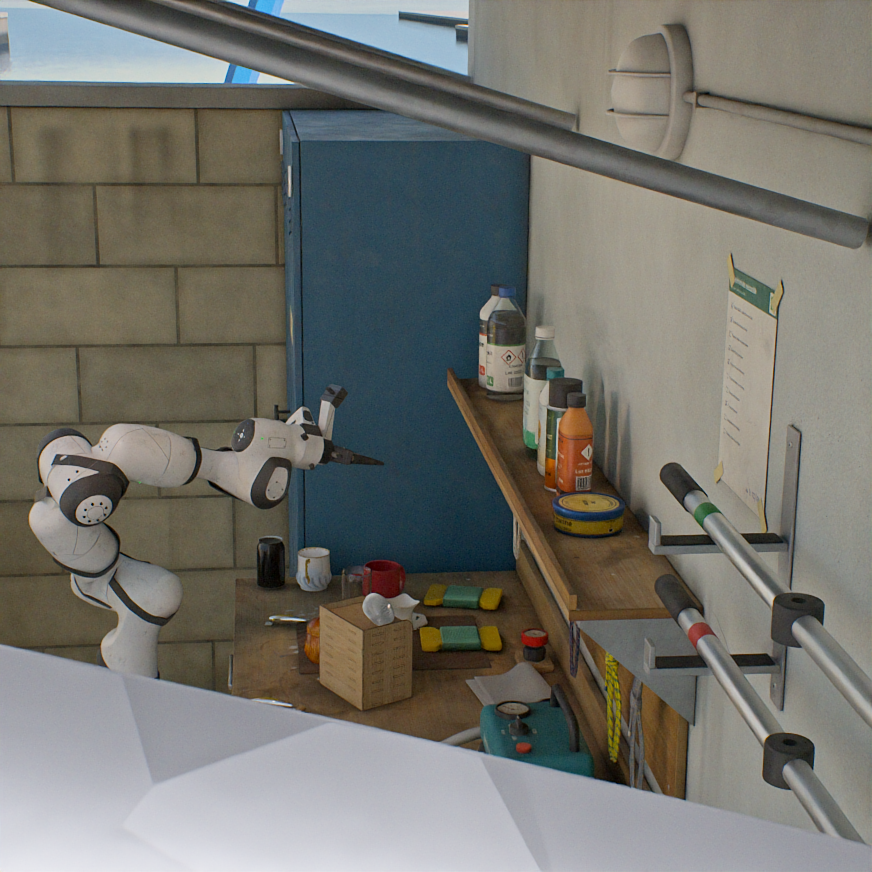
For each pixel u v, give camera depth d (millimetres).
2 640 5079
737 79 2180
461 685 3324
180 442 3106
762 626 2114
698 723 2433
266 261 4862
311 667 3400
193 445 3145
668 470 2168
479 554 4031
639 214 2736
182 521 5044
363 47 4679
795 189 1955
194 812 78
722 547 1912
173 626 5131
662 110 2415
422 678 3356
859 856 90
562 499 2739
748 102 2133
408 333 3864
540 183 3667
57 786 77
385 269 3818
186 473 3113
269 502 3256
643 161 1663
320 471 3929
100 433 4943
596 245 3082
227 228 4824
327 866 78
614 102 2480
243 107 4720
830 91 1835
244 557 5097
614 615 2372
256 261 4859
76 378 4891
